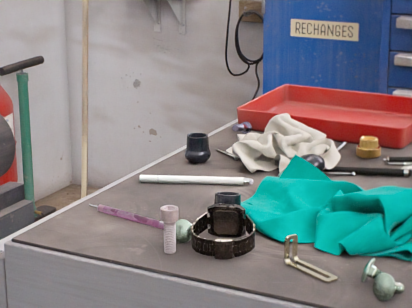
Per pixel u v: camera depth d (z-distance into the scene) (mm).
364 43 2846
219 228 1064
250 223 1043
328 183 1158
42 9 3770
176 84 3715
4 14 3590
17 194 2960
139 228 1100
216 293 958
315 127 1400
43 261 1059
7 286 1096
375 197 1034
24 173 3649
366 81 2872
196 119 3711
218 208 1056
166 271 989
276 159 1282
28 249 1066
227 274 978
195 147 1302
